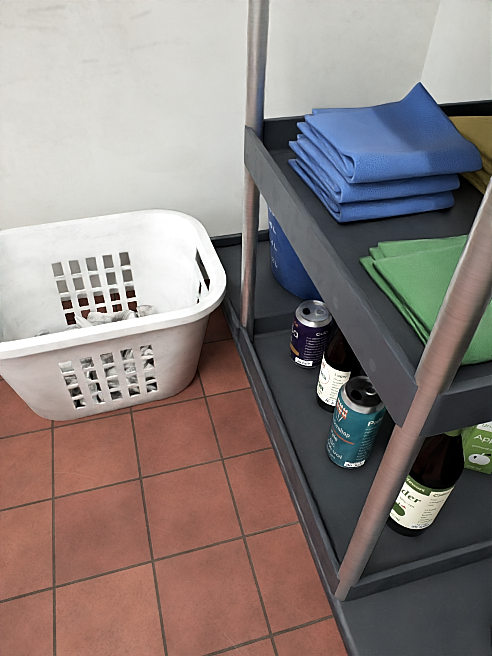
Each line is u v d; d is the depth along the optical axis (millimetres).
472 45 951
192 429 996
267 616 762
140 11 887
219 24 935
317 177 619
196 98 1013
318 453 779
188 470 932
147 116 1011
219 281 900
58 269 1190
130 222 1049
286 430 807
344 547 677
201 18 921
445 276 489
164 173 1102
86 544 830
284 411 833
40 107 947
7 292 1027
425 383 349
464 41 970
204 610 765
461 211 613
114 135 1018
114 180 1081
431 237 571
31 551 820
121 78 951
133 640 734
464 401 365
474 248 276
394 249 524
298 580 800
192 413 1023
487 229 265
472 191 649
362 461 741
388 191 563
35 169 1020
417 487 608
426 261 503
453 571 664
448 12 998
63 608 761
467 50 966
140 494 895
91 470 926
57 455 946
